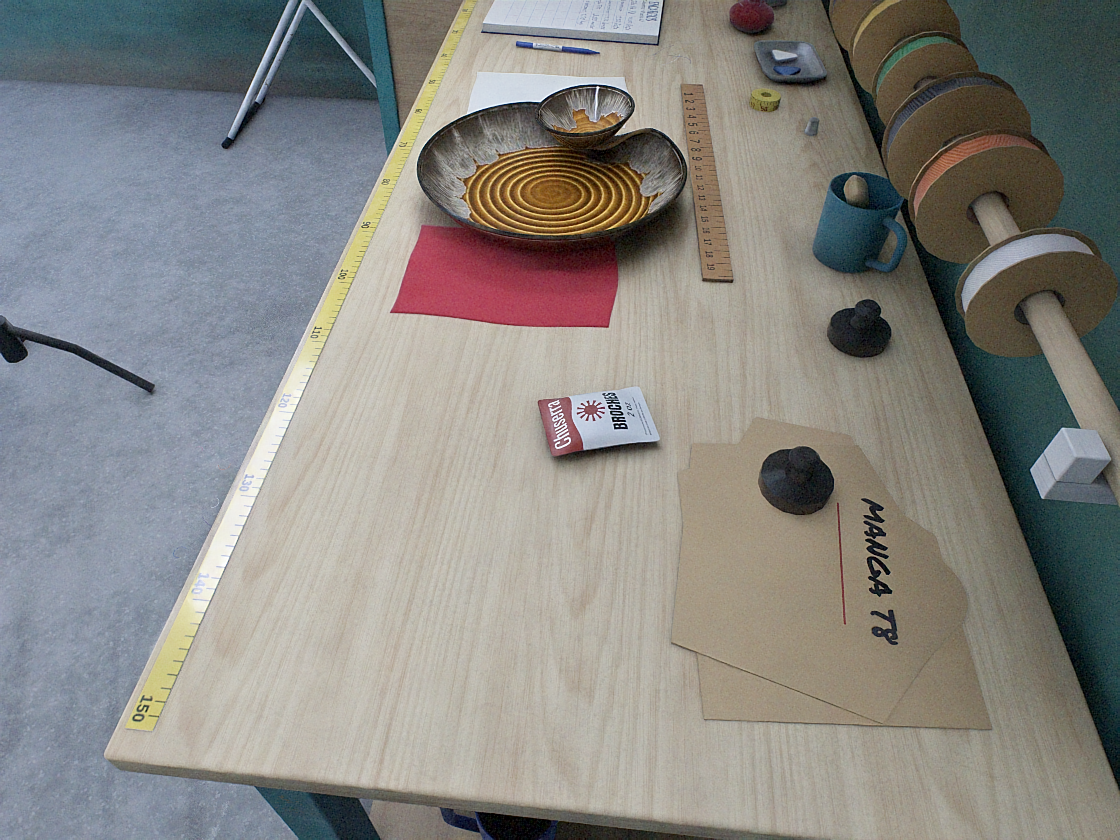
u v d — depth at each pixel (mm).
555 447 683
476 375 765
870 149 1079
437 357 782
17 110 2822
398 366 773
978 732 532
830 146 1084
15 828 1209
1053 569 634
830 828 490
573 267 886
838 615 588
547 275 876
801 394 752
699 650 567
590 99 1022
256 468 681
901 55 528
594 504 660
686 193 997
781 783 508
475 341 799
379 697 544
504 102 1164
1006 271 362
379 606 592
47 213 2370
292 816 733
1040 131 707
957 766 516
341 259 893
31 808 1229
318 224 2344
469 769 512
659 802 499
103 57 2886
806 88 1208
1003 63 786
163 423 1789
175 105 2860
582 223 925
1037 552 658
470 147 1017
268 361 1934
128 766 524
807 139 1097
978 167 418
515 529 642
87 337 1988
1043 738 530
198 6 2712
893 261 835
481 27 1359
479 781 507
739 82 1220
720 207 966
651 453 699
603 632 580
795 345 800
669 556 625
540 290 857
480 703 542
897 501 665
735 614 588
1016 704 545
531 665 562
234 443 1750
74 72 2941
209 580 605
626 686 552
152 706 537
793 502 640
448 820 936
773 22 1388
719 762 517
